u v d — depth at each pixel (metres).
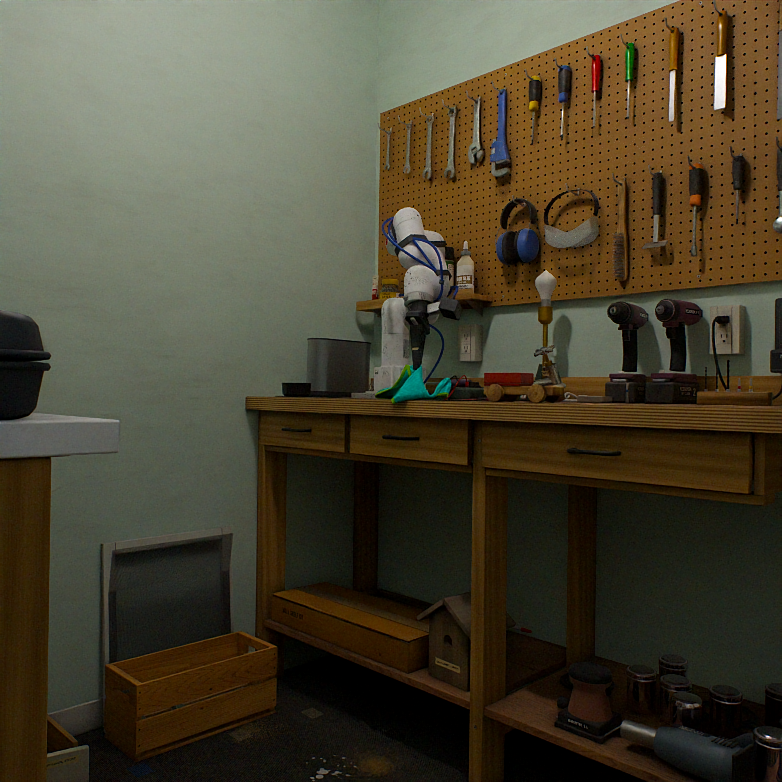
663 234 1.891
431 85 2.511
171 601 2.099
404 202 2.564
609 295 1.998
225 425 2.259
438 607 1.825
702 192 1.821
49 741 1.826
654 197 1.878
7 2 1.817
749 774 1.343
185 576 2.134
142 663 1.997
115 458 2.016
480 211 2.322
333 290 2.560
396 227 2.034
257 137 2.336
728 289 1.794
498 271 2.268
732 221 1.768
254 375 2.332
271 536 2.325
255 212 2.332
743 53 1.755
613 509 2.003
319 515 2.520
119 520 2.024
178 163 2.144
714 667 1.803
